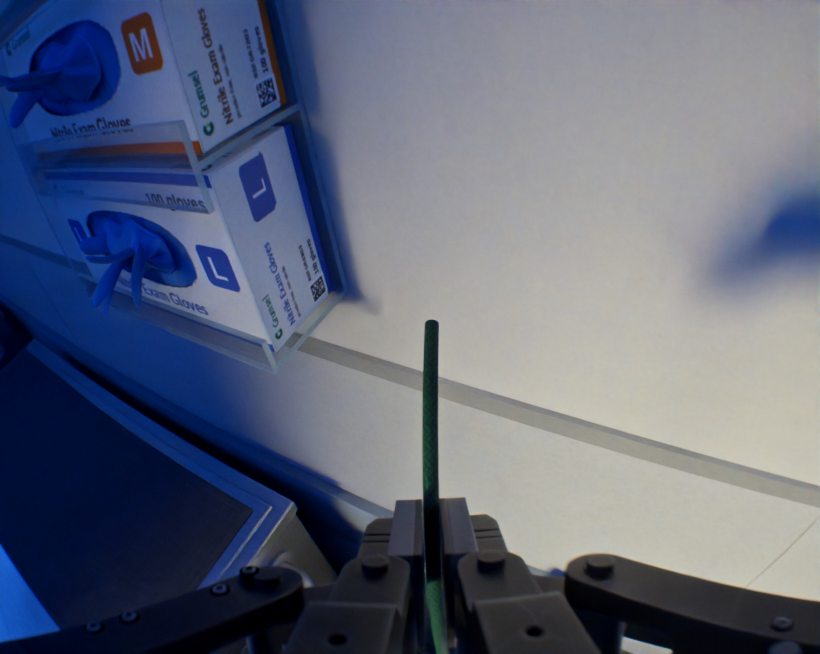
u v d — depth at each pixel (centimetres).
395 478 53.3
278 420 58.7
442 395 38.2
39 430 70.2
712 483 30.3
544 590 7.9
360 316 37.2
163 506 58.1
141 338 66.0
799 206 16.8
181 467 62.5
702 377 25.5
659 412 28.9
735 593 5.8
